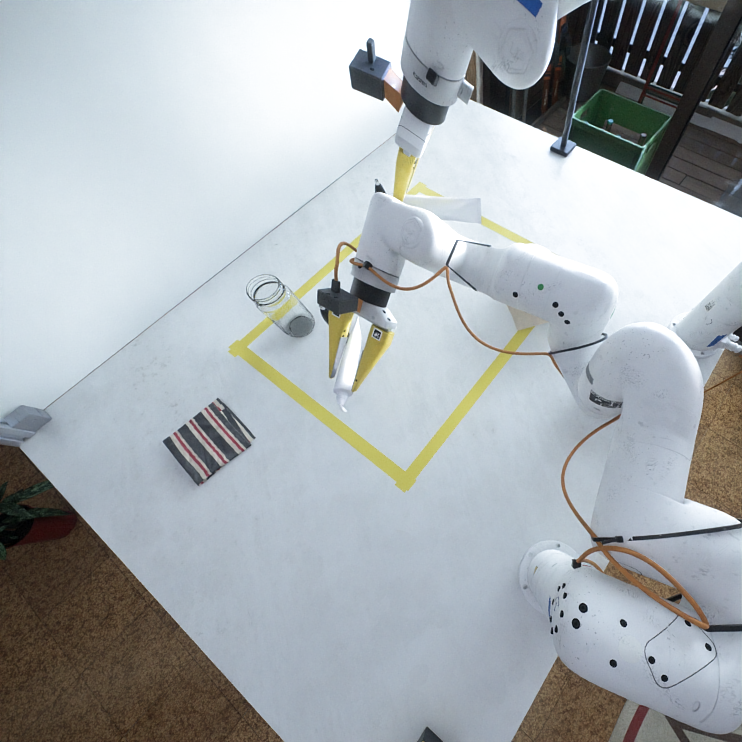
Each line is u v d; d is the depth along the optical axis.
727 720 0.248
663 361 0.317
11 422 0.622
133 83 0.528
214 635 0.530
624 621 0.267
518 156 0.933
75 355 0.661
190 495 0.608
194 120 0.609
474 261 0.513
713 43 0.918
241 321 0.742
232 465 0.627
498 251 0.485
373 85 0.383
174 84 0.564
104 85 0.506
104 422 0.659
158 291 0.714
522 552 0.571
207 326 0.738
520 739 1.081
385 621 0.535
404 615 0.538
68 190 0.535
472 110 1.009
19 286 0.551
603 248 0.812
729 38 0.895
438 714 0.493
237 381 0.689
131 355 0.712
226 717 1.106
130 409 0.668
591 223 0.841
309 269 0.793
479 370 0.695
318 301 0.455
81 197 0.551
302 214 0.858
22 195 0.502
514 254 0.401
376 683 0.507
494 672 0.511
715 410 1.482
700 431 1.448
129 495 0.608
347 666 0.514
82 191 0.548
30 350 0.605
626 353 0.331
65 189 0.532
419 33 0.324
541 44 0.306
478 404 0.668
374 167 0.920
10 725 1.101
